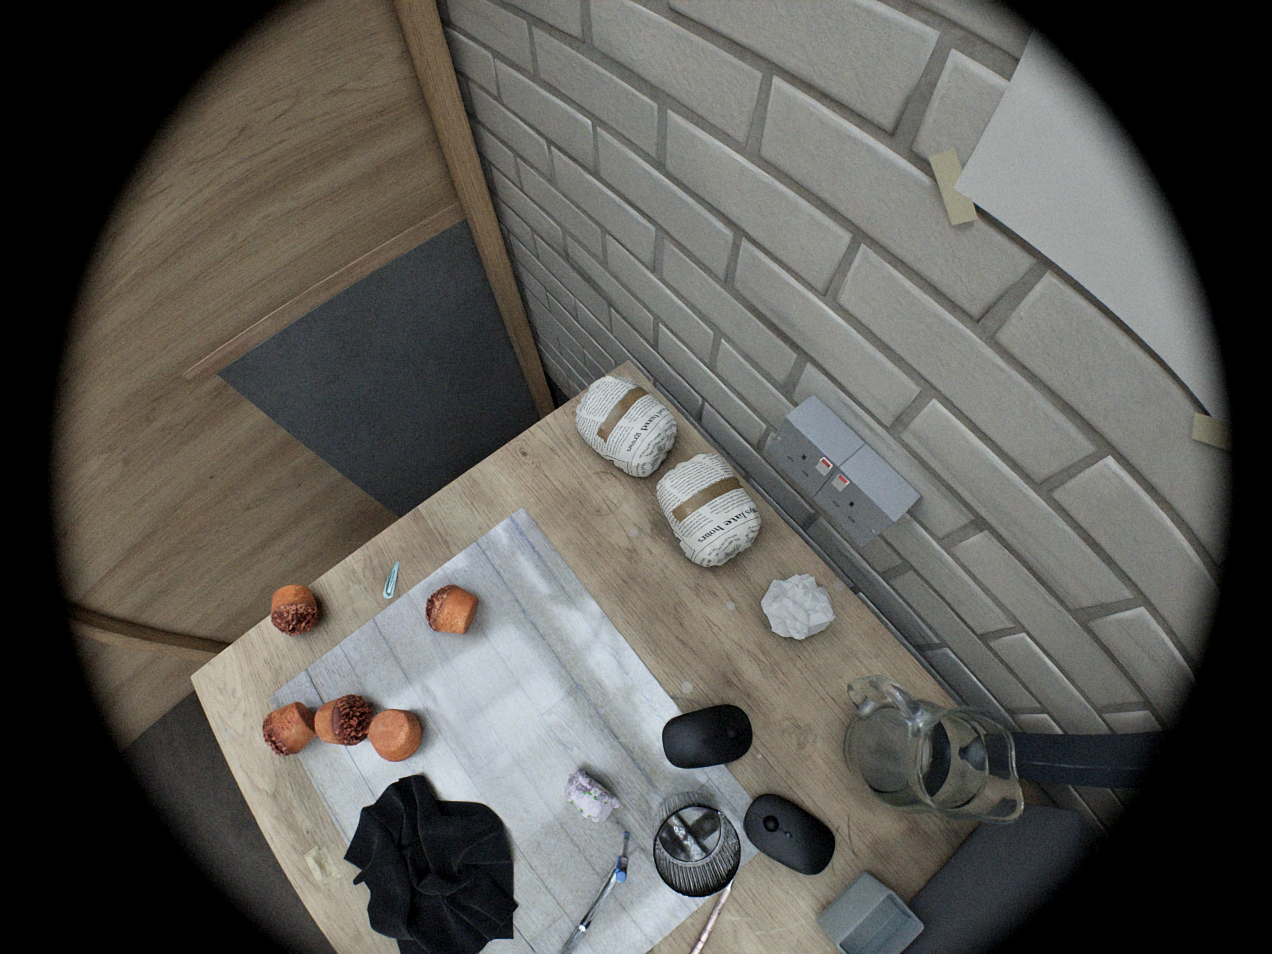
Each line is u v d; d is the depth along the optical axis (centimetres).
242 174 62.8
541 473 72.6
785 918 51.6
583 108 54.1
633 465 66.5
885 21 25.1
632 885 53.0
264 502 110.7
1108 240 22.9
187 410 82.0
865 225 35.5
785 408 59.0
